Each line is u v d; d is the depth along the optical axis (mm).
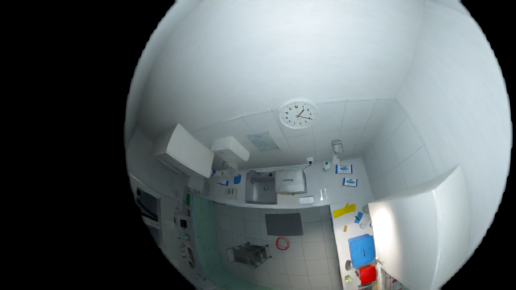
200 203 1321
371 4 227
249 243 1420
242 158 957
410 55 429
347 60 495
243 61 402
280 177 1225
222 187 1365
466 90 153
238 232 1546
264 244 1480
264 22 278
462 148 221
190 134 671
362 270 618
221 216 1692
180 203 882
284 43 386
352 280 576
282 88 591
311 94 658
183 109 447
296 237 1638
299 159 1415
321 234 1676
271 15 259
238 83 492
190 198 1093
